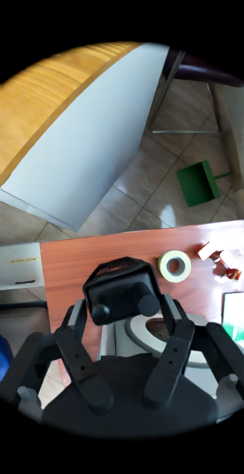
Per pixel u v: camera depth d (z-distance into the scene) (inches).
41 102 10.52
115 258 12.29
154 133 42.33
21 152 10.61
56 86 10.63
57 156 14.61
